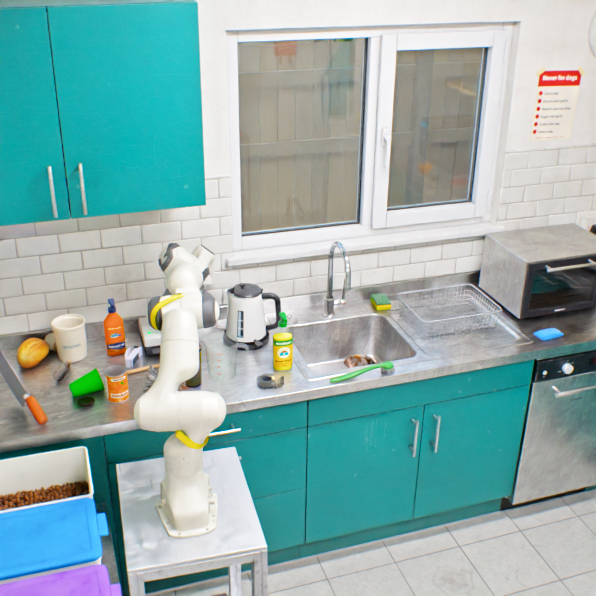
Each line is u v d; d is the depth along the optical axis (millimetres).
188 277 2403
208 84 2828
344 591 3110
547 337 3098
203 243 3079
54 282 2957
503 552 3304
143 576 2143
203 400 2184
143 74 2434
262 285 3240
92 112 2434
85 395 2726
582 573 3195
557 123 3357
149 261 3043
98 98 2422
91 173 2514
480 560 3262
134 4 2341
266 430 2835
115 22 2344
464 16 3021
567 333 3154
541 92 3268
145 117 2492
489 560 3262
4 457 2550
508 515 3509
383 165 3211
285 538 3091
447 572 3202
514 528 3434
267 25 2804
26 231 2842
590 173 3520
